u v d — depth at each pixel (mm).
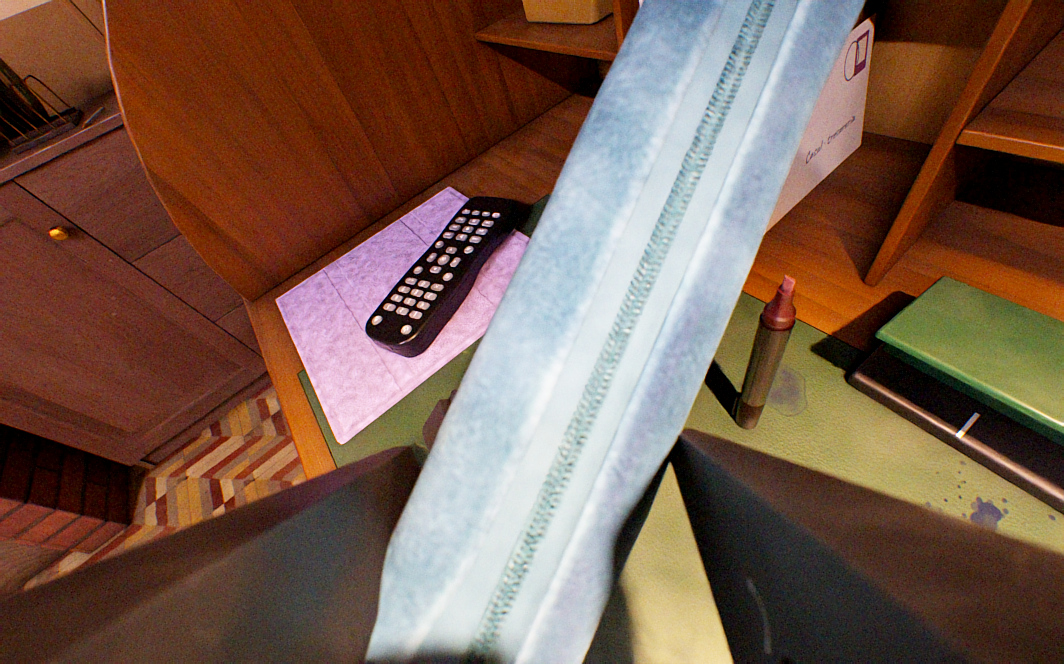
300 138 432
